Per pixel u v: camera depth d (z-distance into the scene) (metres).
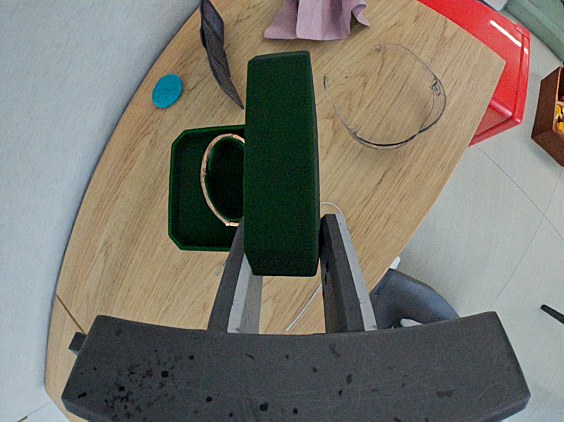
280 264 0.073
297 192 0.069
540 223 0.928
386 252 0.317
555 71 0.728
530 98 0.916
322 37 0.313
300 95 0.071
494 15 0.538
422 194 0.306
